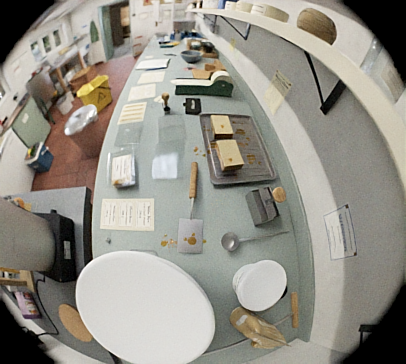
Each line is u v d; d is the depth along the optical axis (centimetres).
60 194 35.2
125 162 38.2
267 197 38.2
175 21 111.7
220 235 36.8
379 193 11.6
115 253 15.8
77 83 170.2
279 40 28.6
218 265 33.6
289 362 11.0
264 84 46.9
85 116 101.7
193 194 37.6
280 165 45.0
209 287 31.0
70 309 19.4
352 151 18.5
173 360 9.4
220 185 42.5
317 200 31.0
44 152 113.2
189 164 44.3
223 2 22.5
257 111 54.0
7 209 9.1
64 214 33.0
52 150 139.3
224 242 35.9
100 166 41.1
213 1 27.2
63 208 33.7
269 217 35.0
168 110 50.9
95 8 89.0
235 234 35.5
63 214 32.9
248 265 31.9
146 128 48.6
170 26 182.1
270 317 26.9
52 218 25.3
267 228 38.5
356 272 13.7
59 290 21.8
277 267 26.1
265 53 38.9
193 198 37.9
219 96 60.4
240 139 47.9
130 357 8.3
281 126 43.5
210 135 49.2
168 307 13.8
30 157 91.2
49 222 24.6
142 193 39.3
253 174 44.7
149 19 185.9
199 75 64.8
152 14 171.7
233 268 33.5
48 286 20.6
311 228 32.7
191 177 40.3
